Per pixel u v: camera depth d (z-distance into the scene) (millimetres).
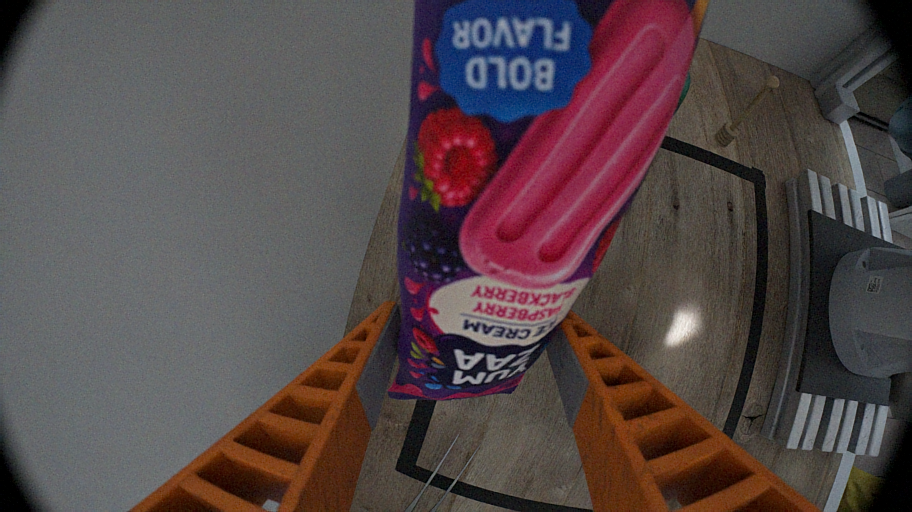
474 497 215
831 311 104
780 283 163
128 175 73
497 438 225
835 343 97
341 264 264
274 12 114
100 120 53
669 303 206
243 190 147
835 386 90
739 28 177
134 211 80
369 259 296
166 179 94
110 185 65
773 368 149
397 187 304
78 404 51
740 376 163
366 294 289
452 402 244
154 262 96
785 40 146
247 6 96
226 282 146
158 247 97
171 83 79
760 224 181
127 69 56
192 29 75
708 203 207
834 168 143
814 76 151
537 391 226
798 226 151
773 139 182
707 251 201
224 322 147
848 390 83
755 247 181
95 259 63
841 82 116
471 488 219
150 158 82
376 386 67
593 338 68
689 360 188
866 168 521
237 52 106
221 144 122
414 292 56
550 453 209
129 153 71
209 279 133
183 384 114
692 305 198
